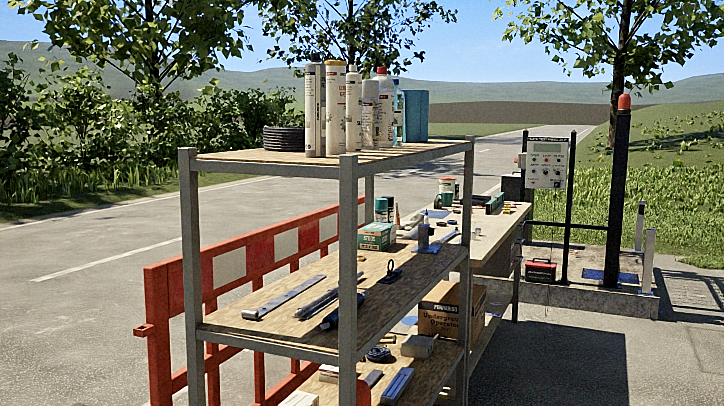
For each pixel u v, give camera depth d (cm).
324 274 193.6
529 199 585.1
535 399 310.6
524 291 466.4
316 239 296.7
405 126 208.9
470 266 255.0
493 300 410.7
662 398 313.2
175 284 200.2
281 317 153.0
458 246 235.9
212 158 136.8
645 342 389.7
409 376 209.7
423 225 226.4
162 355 196.8
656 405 305.6
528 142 449.0
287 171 129.1
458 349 239.4
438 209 381.0
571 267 511.5
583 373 342.3
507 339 392.3
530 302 465.8
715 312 450.2
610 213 448.0
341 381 131.3
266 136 161.1
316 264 206.0
